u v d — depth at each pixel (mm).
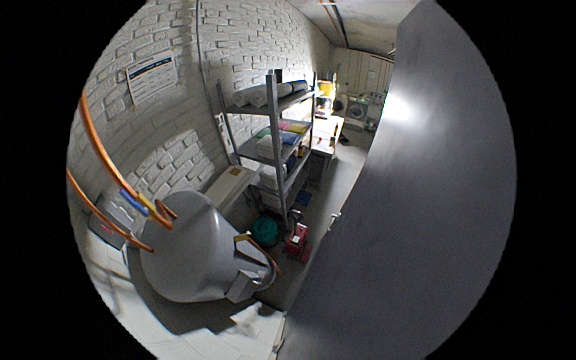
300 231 1126
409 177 163
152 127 356
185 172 637
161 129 411
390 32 699
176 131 504
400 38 133
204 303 419
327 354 64
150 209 151
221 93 668
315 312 281
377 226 235
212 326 250
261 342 286
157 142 410
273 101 565
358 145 3376
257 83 953
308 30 1194
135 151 295
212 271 294
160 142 429
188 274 249
